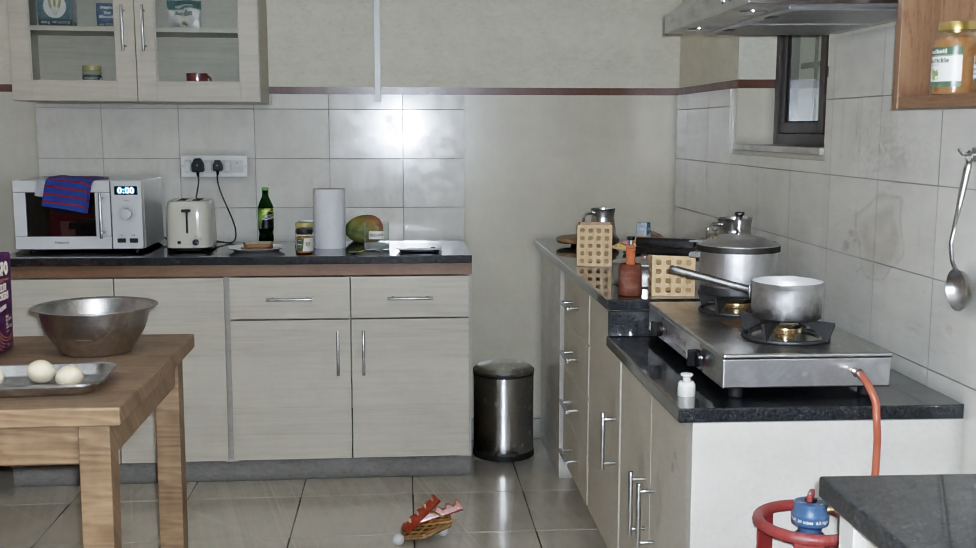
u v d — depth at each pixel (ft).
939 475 4.898
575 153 15.077
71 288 13.109
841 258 9.501
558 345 13.672
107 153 14.582
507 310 15.300
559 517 12.411
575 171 15.110
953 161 7.586
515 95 14.909
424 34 14.709
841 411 7.418
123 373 7.195
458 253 13.516
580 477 12.336
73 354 7.667
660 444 8.476
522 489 13.398
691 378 8.225
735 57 12.532
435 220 15.029
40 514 12.550
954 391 7.602
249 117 14.657
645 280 10.577
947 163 7.668
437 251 13.733
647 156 15.158
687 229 14.578
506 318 15.314
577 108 14.996
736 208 12.444
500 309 15.291
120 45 13.529
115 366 7.049
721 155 13.009
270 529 12.050
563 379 13.608
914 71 7.003
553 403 14.180
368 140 14.815
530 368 14.544
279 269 13.257
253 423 13.493
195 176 14.601
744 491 7.450
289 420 13.522
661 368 8.565
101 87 13.579
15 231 13.420
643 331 9.881
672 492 8.116
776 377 7.562
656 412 8.598
